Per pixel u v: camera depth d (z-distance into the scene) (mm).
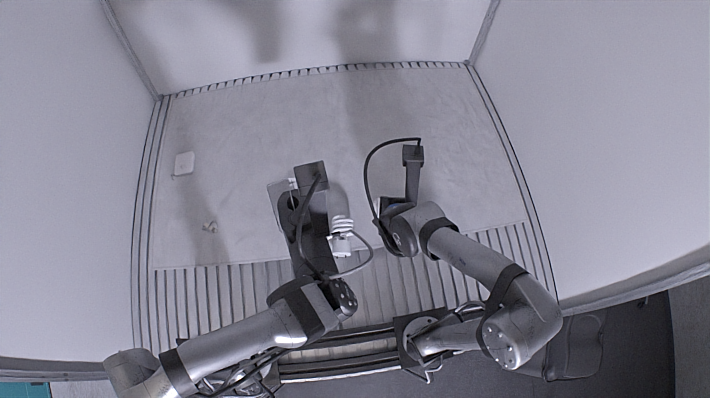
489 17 886
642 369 1227
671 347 1225
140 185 883
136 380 222
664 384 1124
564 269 738
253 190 883
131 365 229
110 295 638
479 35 984
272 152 934
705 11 160
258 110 998
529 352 245
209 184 888
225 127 970
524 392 1290
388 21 923
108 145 712
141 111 917
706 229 254
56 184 475
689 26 206
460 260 337
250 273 790
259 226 841
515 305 279
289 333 316
